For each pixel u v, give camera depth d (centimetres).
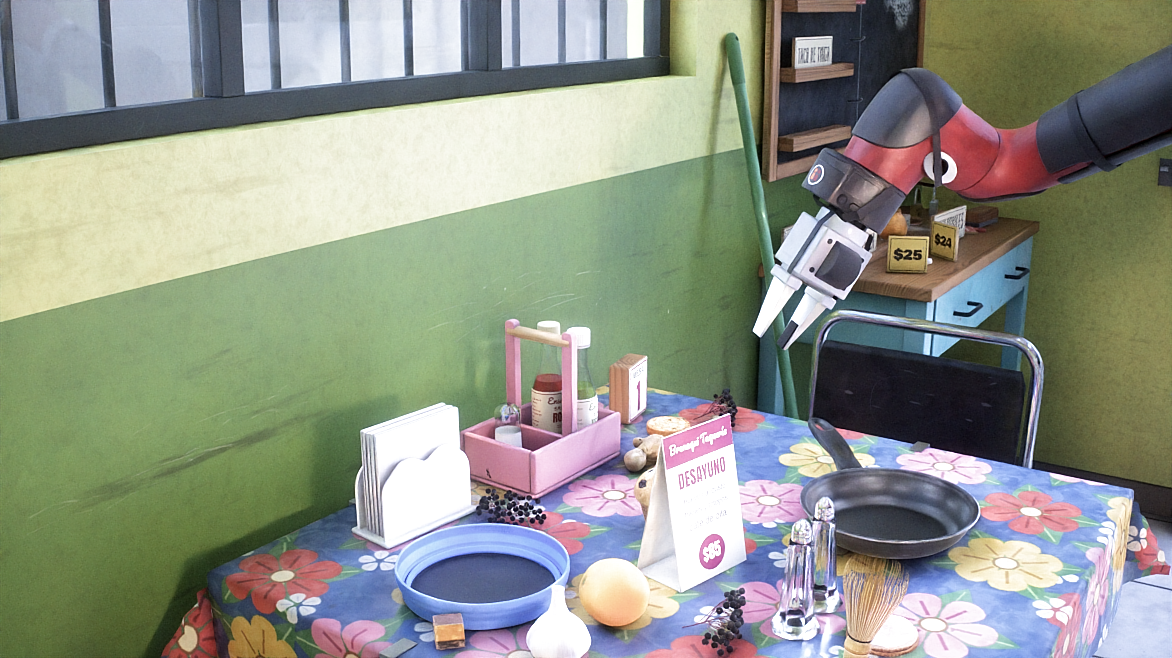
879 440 159.4
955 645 107.6
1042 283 309.8
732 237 231.6
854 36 262.5
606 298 196.7
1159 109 108.5
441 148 157.2
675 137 207.9
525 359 180.1
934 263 243.2
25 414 110.7
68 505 116.2
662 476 119.4
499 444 142.3
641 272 204.8
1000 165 124.7
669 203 209.3
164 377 124.7
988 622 111.5
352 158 143.8
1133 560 143.8
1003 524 132.9
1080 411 310.7
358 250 147.0
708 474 121.3
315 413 144.7
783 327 224.4
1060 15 291.7
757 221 221.8
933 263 243.2
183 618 122.3
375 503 128.8
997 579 120.0
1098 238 298.4
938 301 228.6
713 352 232.0
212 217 127.3
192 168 124.0
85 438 117.1
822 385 193.7
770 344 245.9
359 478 129.8
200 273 126.9
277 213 135.1
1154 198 287.8
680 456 118.5
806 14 239.8
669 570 123.2
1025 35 298.1
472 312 167.8
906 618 112.8
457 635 107.8
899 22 285.3
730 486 123.7
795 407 226.5
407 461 128.7
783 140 235.0
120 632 123.6
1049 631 109.3
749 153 219.6
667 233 210.3
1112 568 132.1
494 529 126.8
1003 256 266.7
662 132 204.0
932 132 120.0
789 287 125.7
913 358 186.0
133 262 119.4
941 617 112.8
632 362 166.0
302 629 113.6
